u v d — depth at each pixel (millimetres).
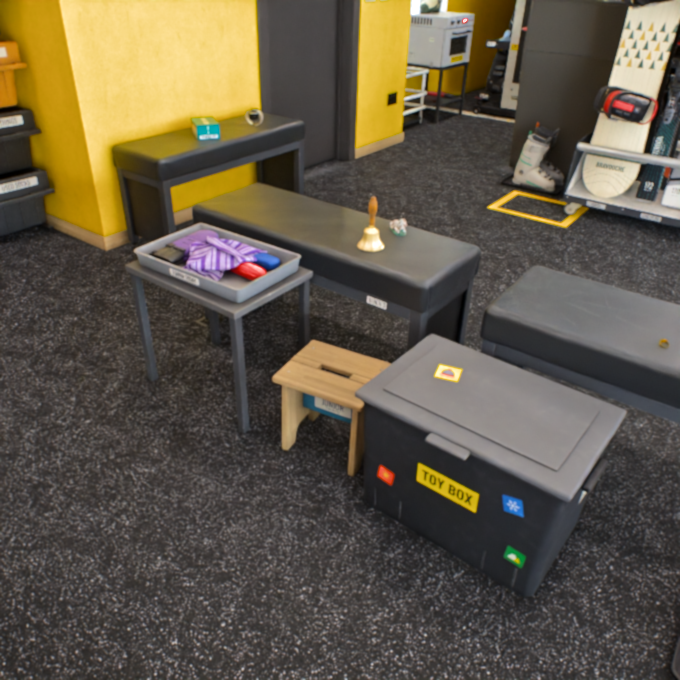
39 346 2323
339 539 1592
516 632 1384
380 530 1620
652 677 1304
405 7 4379
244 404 1879
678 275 2959
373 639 1363
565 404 1466
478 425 1394
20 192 2955
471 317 2576
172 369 2215
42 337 2376
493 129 5336
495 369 1583
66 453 1839
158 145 2869
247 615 1406
